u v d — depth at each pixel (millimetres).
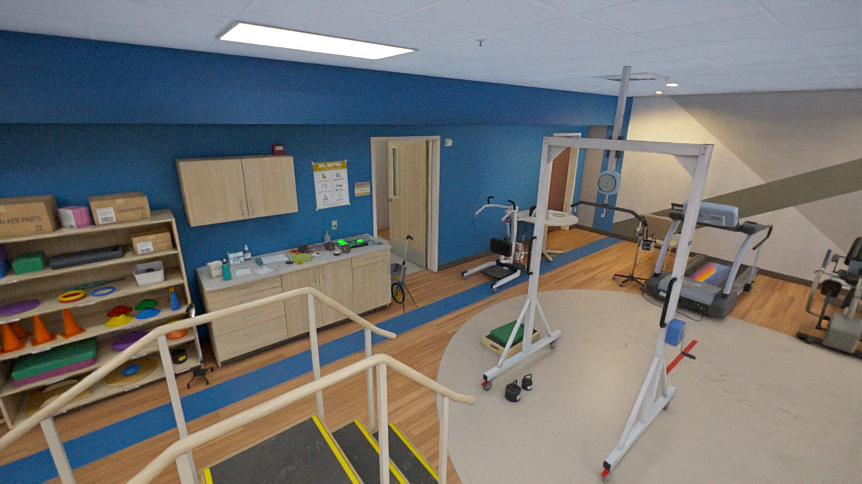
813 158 5411
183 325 1738
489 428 2978
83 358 3044
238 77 3063
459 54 2846
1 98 2289
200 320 1780
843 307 4741
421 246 6085
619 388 3447
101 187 3176
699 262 6052
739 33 2050
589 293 5344
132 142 3235
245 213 3663
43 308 2832
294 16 1842
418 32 2143
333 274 4142
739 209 6186
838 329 3978
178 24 2041
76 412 3075
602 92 6324
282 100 3321
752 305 5064
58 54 2397
